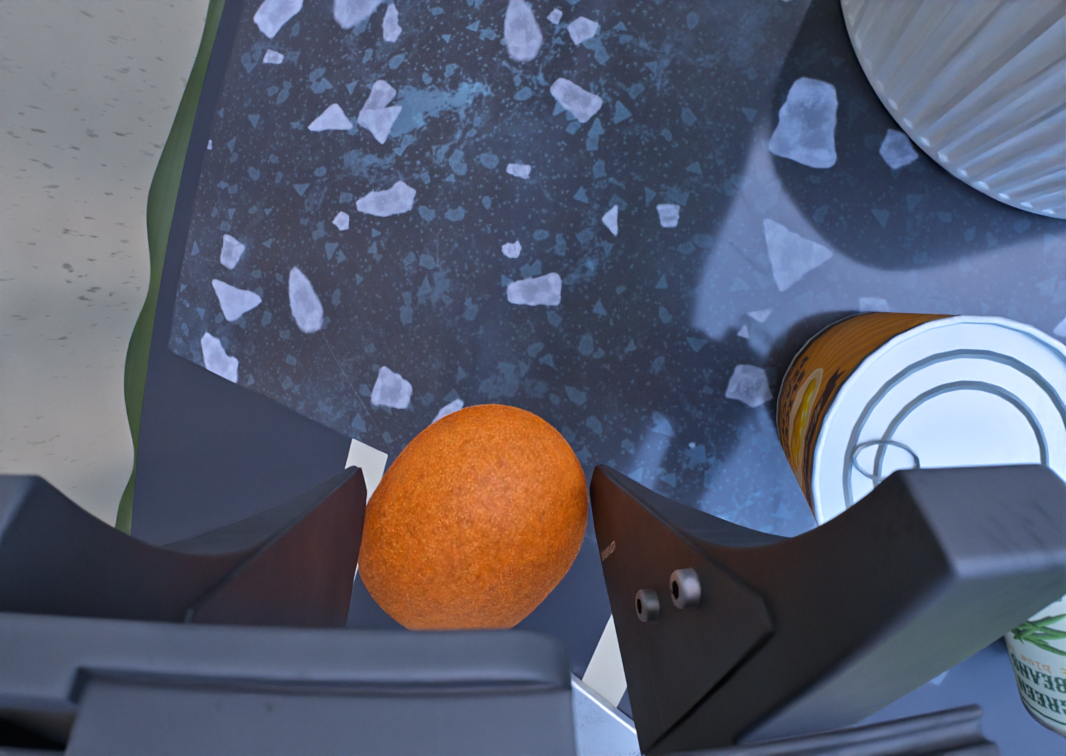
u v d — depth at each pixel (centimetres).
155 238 46.4
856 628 5.1
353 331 36.3
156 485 44.1
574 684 35.5
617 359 32.1
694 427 31.6
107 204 36.7
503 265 33.0
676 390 31.5
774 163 28.1
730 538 8.9
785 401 27.3
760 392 30.3
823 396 19.9
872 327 21.4
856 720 7.6
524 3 30.1
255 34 34.9
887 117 26.1
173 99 37.0
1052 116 16.0
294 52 34.4
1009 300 25.9
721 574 7.9
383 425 36.8
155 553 5.6
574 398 33.2
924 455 18.1
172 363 41.4
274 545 8.8
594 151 30.5
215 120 36.8
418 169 33.4
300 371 38.0
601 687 35.9
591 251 31.5
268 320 38.0
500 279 33.2
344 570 13.2
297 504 10.9
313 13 33.6
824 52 26.4
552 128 30.9
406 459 15.1
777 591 6.6
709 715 8.5
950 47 17.7
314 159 35.2
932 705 30.3
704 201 29.5
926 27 18.3
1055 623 21.5
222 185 37.4
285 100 35.1
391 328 35.6
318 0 33.3
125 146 35.8
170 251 39.8
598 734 35.6
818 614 5.8
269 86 35.2
